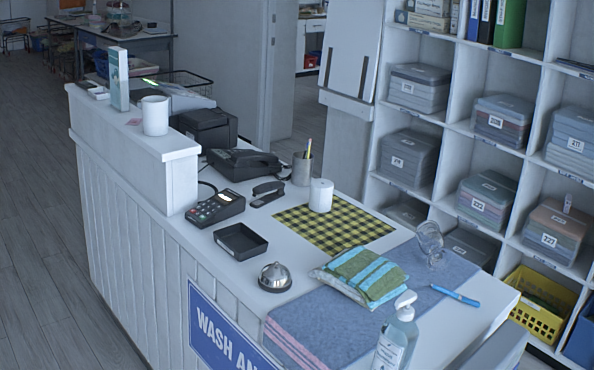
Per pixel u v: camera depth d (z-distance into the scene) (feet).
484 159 8.176
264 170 5.633
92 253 7.730
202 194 5.260
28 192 12.002
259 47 13.213
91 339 7.400
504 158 7.803
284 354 3.381
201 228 4.570
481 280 3.794
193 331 4.890
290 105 15.296
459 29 6.857
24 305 8.048
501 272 7.224
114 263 6.841
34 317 7.784
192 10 15.761
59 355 7.026
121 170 5.645
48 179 12.725
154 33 16.755
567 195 6.512
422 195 8.243
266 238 4.470
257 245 4.344
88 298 8.334
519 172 7.580
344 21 8.858
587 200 6.503
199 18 15.505
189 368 5.254
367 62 8.534
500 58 7.462
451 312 3.446
